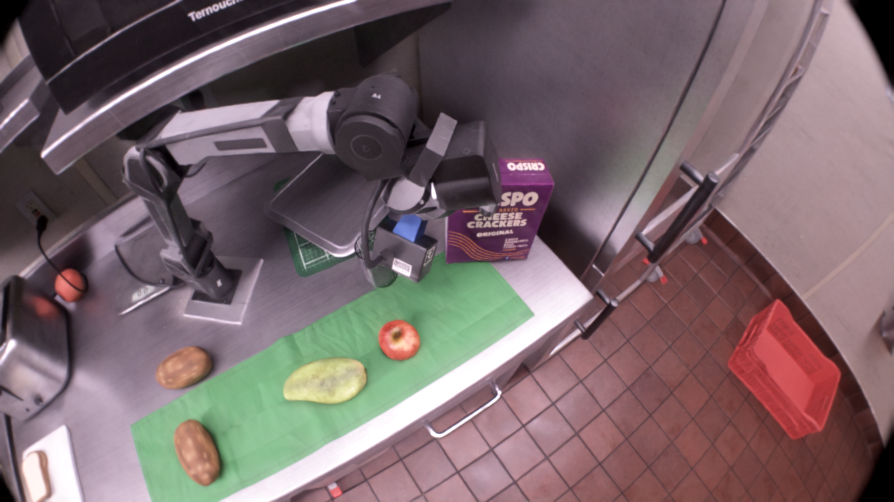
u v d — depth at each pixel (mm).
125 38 237
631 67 423
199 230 559
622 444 1291
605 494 1189
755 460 1167
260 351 614
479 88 757
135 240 739
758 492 1082
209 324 642
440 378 588
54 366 517
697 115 378
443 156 298
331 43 766
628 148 503
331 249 692
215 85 677
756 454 1181
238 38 307
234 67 326
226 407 556
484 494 1223
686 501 1128
